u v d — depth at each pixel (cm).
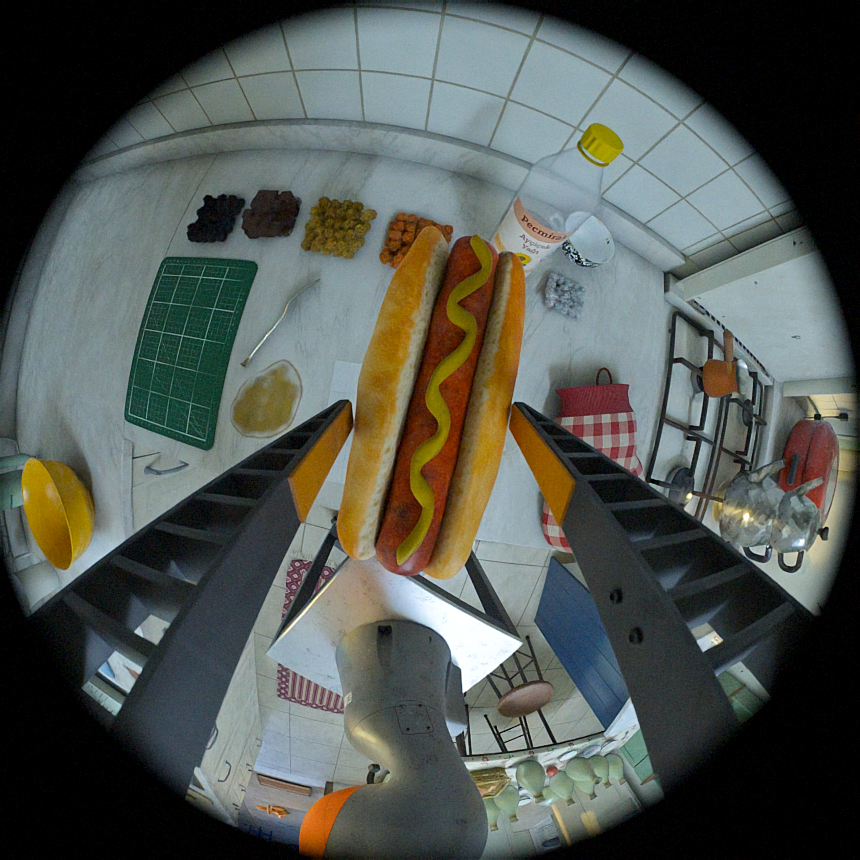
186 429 36.8
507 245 29.0
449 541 10.0
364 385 10.9
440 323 10.6
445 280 11.2
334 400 38.9
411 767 21.6
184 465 55.0
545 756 72.9
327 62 17.5
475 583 77.9
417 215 37.4
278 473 6.3
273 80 19.2
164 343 35.1
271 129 28.5
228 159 32.6
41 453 32.7
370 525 10.0
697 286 34.7
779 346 35.1
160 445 36.8
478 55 15.5
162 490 51.9
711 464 48.8
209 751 58.4
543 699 100.8
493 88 20.1
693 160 17.5
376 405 10.3
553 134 24.8
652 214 31.1
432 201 37.3
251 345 37.1
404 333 10.3
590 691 83.5
